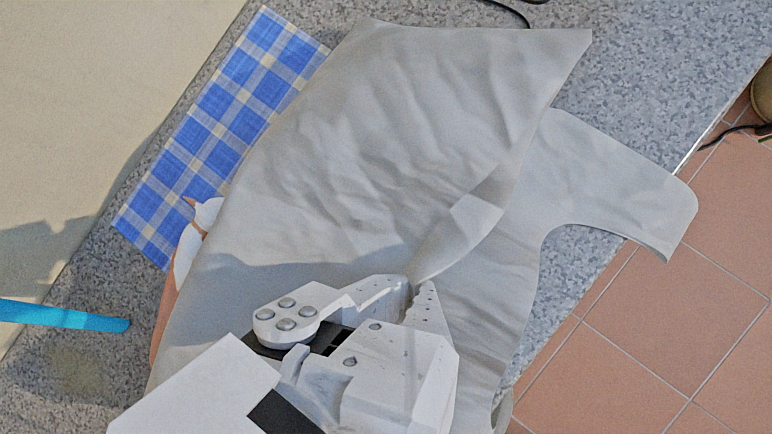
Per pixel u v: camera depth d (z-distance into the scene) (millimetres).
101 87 278
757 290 937
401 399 103
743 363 932
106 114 295
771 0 263
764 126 929
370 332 132
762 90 918
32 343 349
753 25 264
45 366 345
